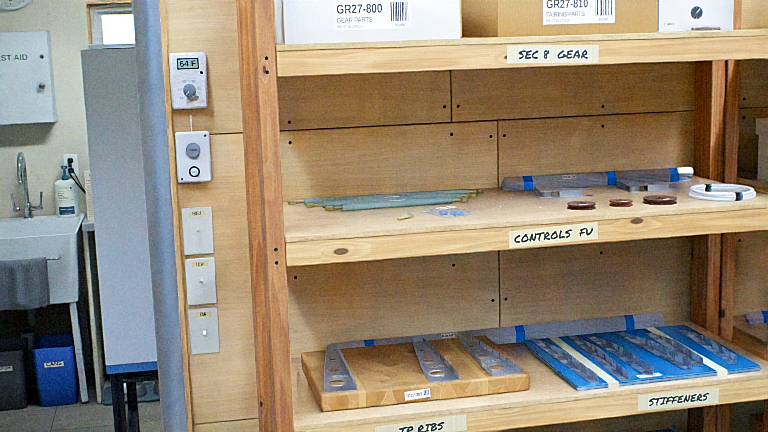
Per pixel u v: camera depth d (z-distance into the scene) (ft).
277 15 7.397
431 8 6.934
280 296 6.893
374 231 6.956
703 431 9.159
